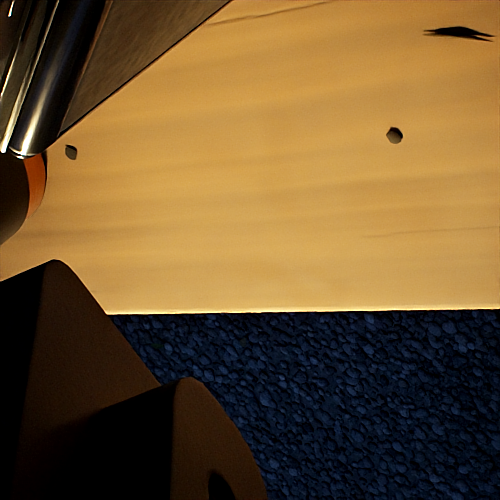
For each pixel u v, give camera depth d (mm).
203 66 409
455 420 1910
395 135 380
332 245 420
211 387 2200
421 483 2027
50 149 474
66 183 480
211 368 2172
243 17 388
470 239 386
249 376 2118
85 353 111
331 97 386
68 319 110
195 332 2139
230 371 2147
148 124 437
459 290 400
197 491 102
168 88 423
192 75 413
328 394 2034
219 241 450
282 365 2055
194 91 417
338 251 420
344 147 394
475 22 345
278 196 422
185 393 107
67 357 107
